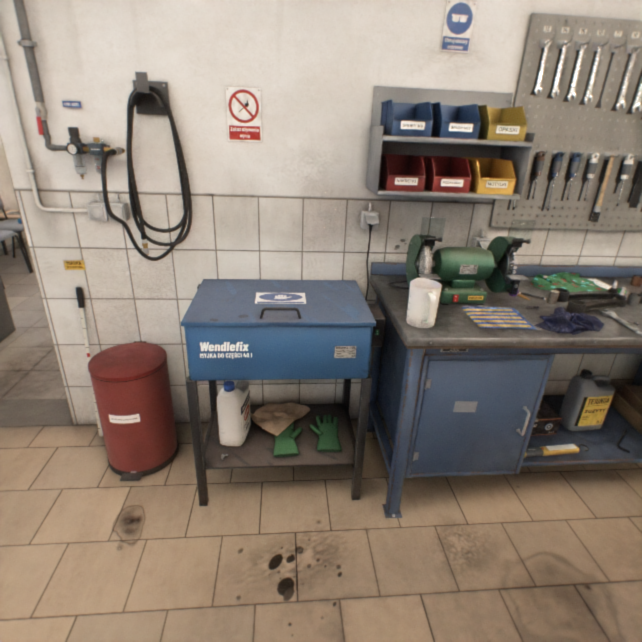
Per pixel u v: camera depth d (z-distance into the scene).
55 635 1.369
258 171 1.853
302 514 1.836
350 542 1.721
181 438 2.246
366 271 2.086
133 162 1.795
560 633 1.436
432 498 1.945
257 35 1.646
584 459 1.893
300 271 2.057
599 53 1.730
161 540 1.694
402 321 1.567
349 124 1.806
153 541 1.689
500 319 1.609
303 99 1.751
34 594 1.483
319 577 1.581
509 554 1.700
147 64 1.654
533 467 2.155
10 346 3.066
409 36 1.691
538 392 1.644
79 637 1.366
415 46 1.707
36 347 3.068
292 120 1.781
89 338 2.107
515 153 1.782
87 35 1.600
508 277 1.652
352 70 1.723
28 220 1.853
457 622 1.455
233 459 1.823
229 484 1.972
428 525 1.811
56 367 2.834
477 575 1.613
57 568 1.572
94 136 1.742
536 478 2.086
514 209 2.000
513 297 1.850
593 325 1.557
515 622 1.463
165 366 1.931
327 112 1.779
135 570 1.577
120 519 1.776
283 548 1.684
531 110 1.824
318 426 2.022
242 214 1.921
